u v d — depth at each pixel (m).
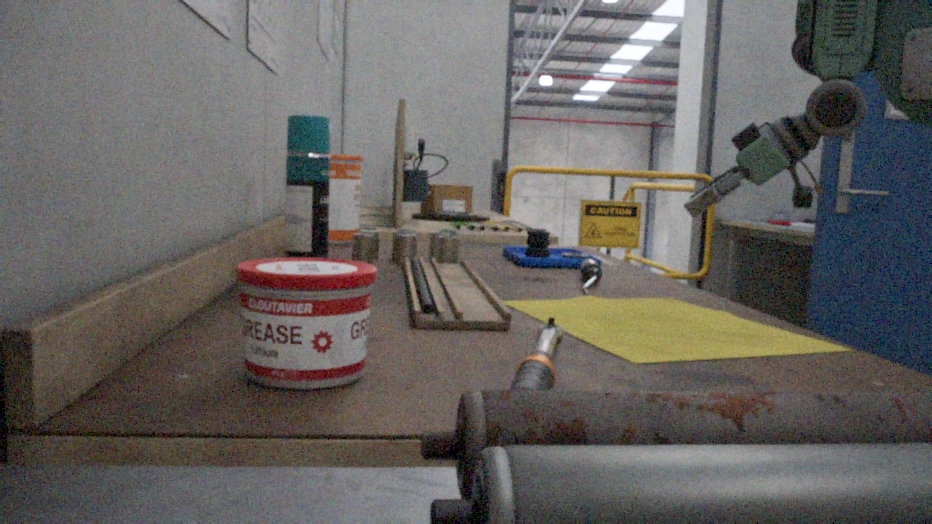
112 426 0.437
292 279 0.506
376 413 0.484
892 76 1.062
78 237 0.534
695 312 0.900
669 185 4.300
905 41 1.041
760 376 0.619
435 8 3.451
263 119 1.312
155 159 0.708
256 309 0.521
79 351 0.484
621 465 0.255
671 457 0.261
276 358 0.520
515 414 0.316
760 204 3.732
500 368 0.611
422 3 3.442
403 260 1.269
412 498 0.359
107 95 0.580
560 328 0.723
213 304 0.838
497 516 0.239
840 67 0.911
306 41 1.929
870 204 2.407
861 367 0.664
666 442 0.316
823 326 2.440
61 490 0.348
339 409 0.489
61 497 0.341
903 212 2.423
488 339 0.719
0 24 0.414
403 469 0.394
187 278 0.748
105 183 0.583
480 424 0.312
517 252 1.507
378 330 0.738
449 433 0.330
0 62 0.416
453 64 3.490
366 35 3.433
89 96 0.545
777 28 3.632
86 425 0.436
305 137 1.059
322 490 0.363
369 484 0.373
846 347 0.747
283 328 0.515
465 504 0.259
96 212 0.566
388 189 3.529
